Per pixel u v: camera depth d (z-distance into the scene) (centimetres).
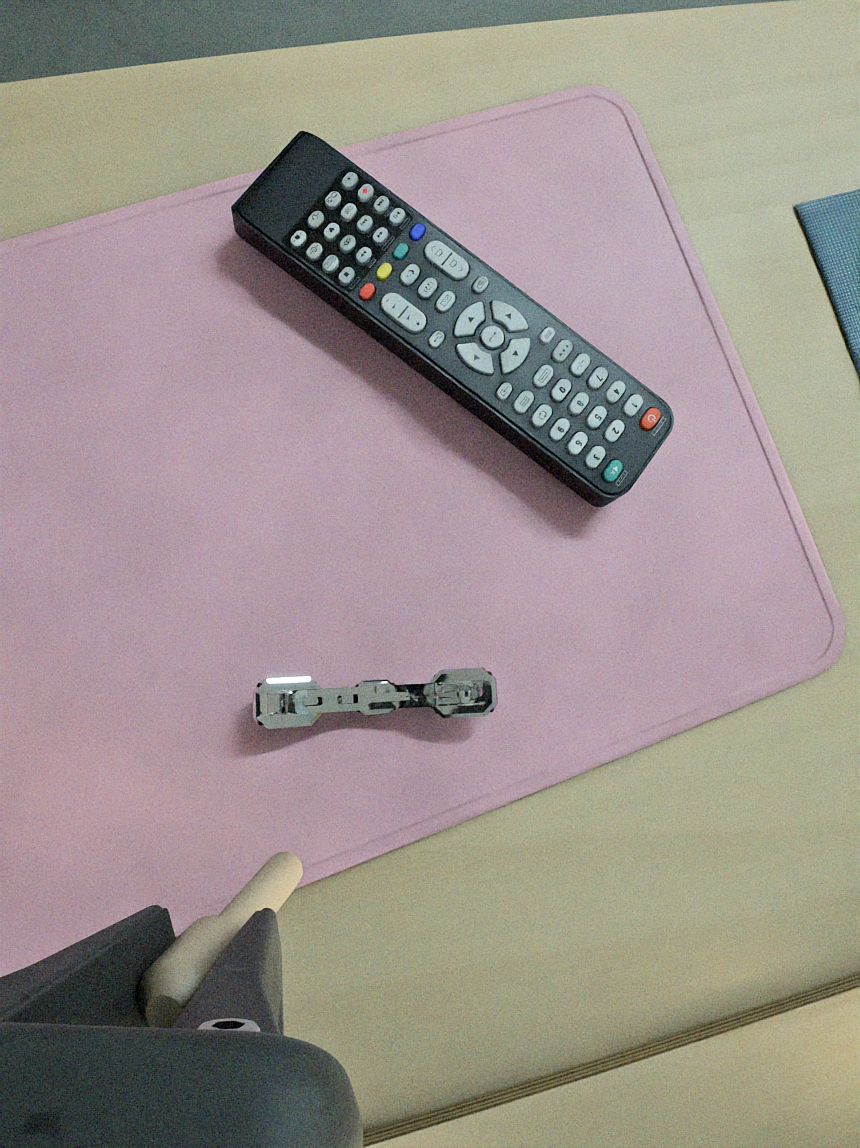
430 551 33.6
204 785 31.5
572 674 33.7
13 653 31.2
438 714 31.8
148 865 30.9
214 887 31.1
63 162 34.0
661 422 33.2
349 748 32.3
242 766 31.7
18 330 32.8
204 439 33.1
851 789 34.7
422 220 33.1
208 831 31.3
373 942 31.7
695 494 35.3
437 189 35.6
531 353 32.9
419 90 36.3
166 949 13.3
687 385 35.9
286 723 30.8
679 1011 32.7
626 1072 31.0
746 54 38.6
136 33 130.3
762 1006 32.9
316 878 31.5
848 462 36.5
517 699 33.3
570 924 32.6
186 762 31.5
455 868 32.4
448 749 32.7
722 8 38.7
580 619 34.0
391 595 33.2
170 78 35.0
